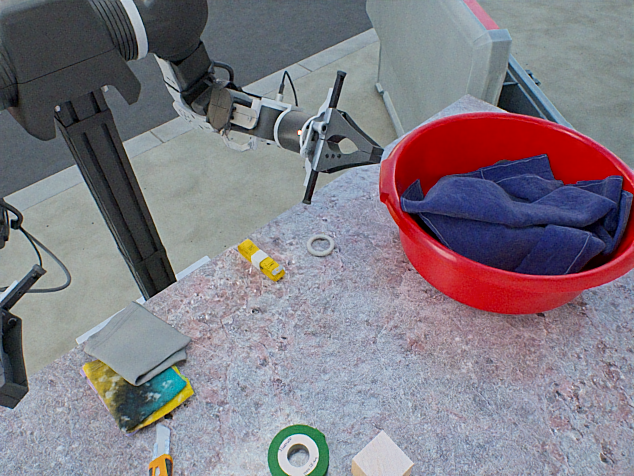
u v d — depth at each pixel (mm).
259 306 754
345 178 955
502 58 1148
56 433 628
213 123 743
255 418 634
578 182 802
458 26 1241
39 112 559
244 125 689
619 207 731
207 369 684
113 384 653
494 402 638
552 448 596
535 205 738
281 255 824
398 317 732
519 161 856
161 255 856
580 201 734
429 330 715
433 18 1416
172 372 662
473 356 684
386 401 644
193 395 658
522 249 683
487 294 675
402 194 830
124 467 597
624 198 667
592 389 645
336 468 588
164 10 600
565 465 582
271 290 775
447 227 692
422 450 599
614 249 685
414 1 1577
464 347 694
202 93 794
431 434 612
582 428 611
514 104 2030
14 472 597
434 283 737
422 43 1541
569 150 817
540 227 678
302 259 817
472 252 691
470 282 670
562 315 725
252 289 777
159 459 589
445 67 1361
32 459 607
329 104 627
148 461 601
